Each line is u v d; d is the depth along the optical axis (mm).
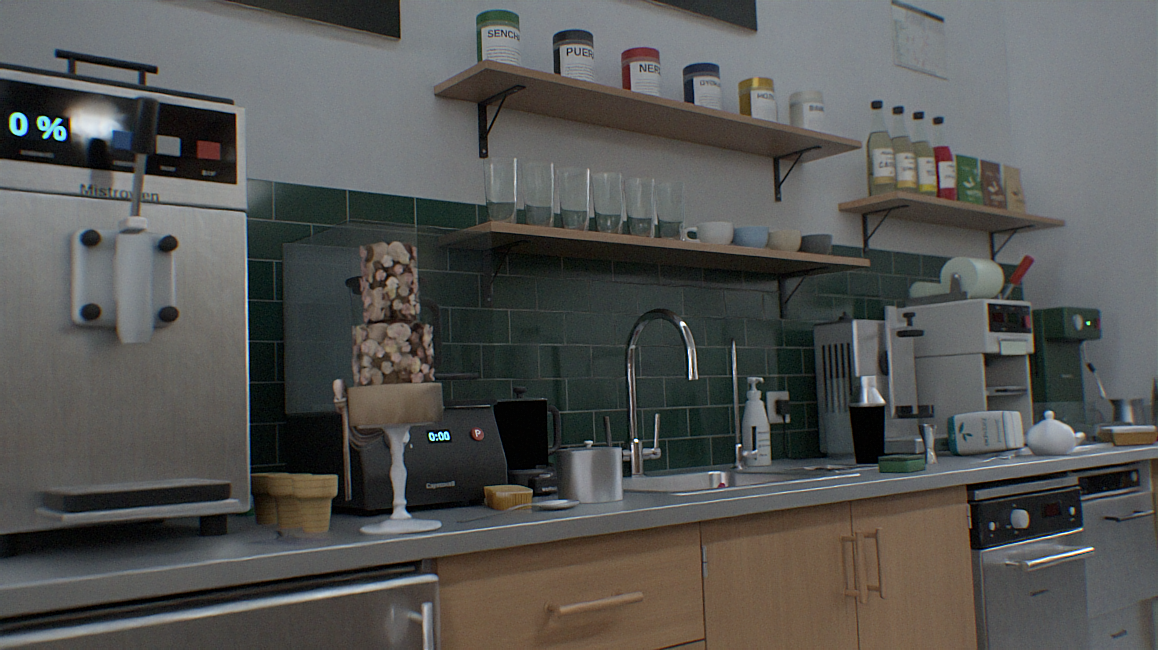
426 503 1657
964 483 2118
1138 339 3327
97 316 1278
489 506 1677
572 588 1526
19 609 1036
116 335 1338
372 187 2062
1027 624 2287
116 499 1194
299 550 1225
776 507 1754
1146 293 3310
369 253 1397
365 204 2049
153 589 1117
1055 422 2493
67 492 1178
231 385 1426
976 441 2542
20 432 1259
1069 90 3516
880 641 1973
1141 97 3333
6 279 1264
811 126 2740
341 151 2026
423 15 2171
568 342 2340
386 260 1388
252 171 1909
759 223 2784
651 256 2398
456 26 2221
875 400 2430
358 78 2063
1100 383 3194
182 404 1382
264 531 1451
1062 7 3540
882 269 3118
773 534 1810
